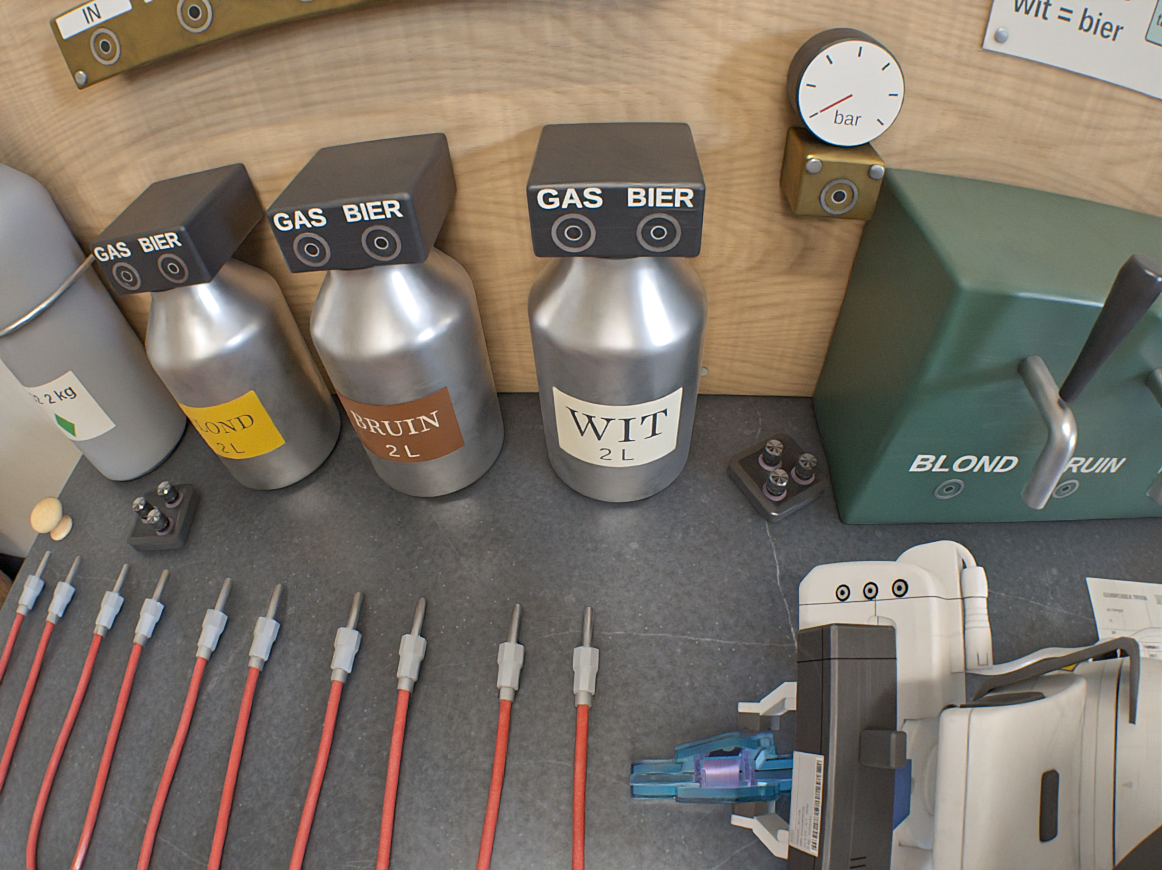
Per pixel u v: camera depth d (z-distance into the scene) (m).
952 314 0.256
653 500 0.441
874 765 0.163
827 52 0.248
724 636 0.370
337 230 0.299
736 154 0.333
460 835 0.304
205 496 0.474
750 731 0.330
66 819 0.297
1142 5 0.195
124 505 0.475
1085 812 0.120
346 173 0.307
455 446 0.417
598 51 0.291
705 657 0.362
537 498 0.450
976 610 0.207
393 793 0.315
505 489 0.457
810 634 0.201
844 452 0.406
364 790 0.322
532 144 0.340
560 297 0.330
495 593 0.403
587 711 0.338
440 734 0.343
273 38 0.285
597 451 0.392
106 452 0.452
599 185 0.272
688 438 0.425
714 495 0.439
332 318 0.339
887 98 0.261
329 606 0.403
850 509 0.396
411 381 0.358
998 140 0.291
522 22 0.281
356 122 0.331
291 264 0.318
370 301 0.330
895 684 0.183
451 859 0.295
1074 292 0.235
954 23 0.244
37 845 0.282
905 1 0.241
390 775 0.321
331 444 0.486
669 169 0.276
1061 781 0.126
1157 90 0.229
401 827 0.307
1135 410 0.284
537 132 0.334
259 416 0.408
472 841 0.301
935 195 0.295
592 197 0.276
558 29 0.283
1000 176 0.309
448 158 0.341
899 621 0.224
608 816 0.306
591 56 0.294
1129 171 0.279
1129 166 0.276
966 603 0.212
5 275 0.312
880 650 0.187
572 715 0.346
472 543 0.429
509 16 0.278
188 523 0.451
